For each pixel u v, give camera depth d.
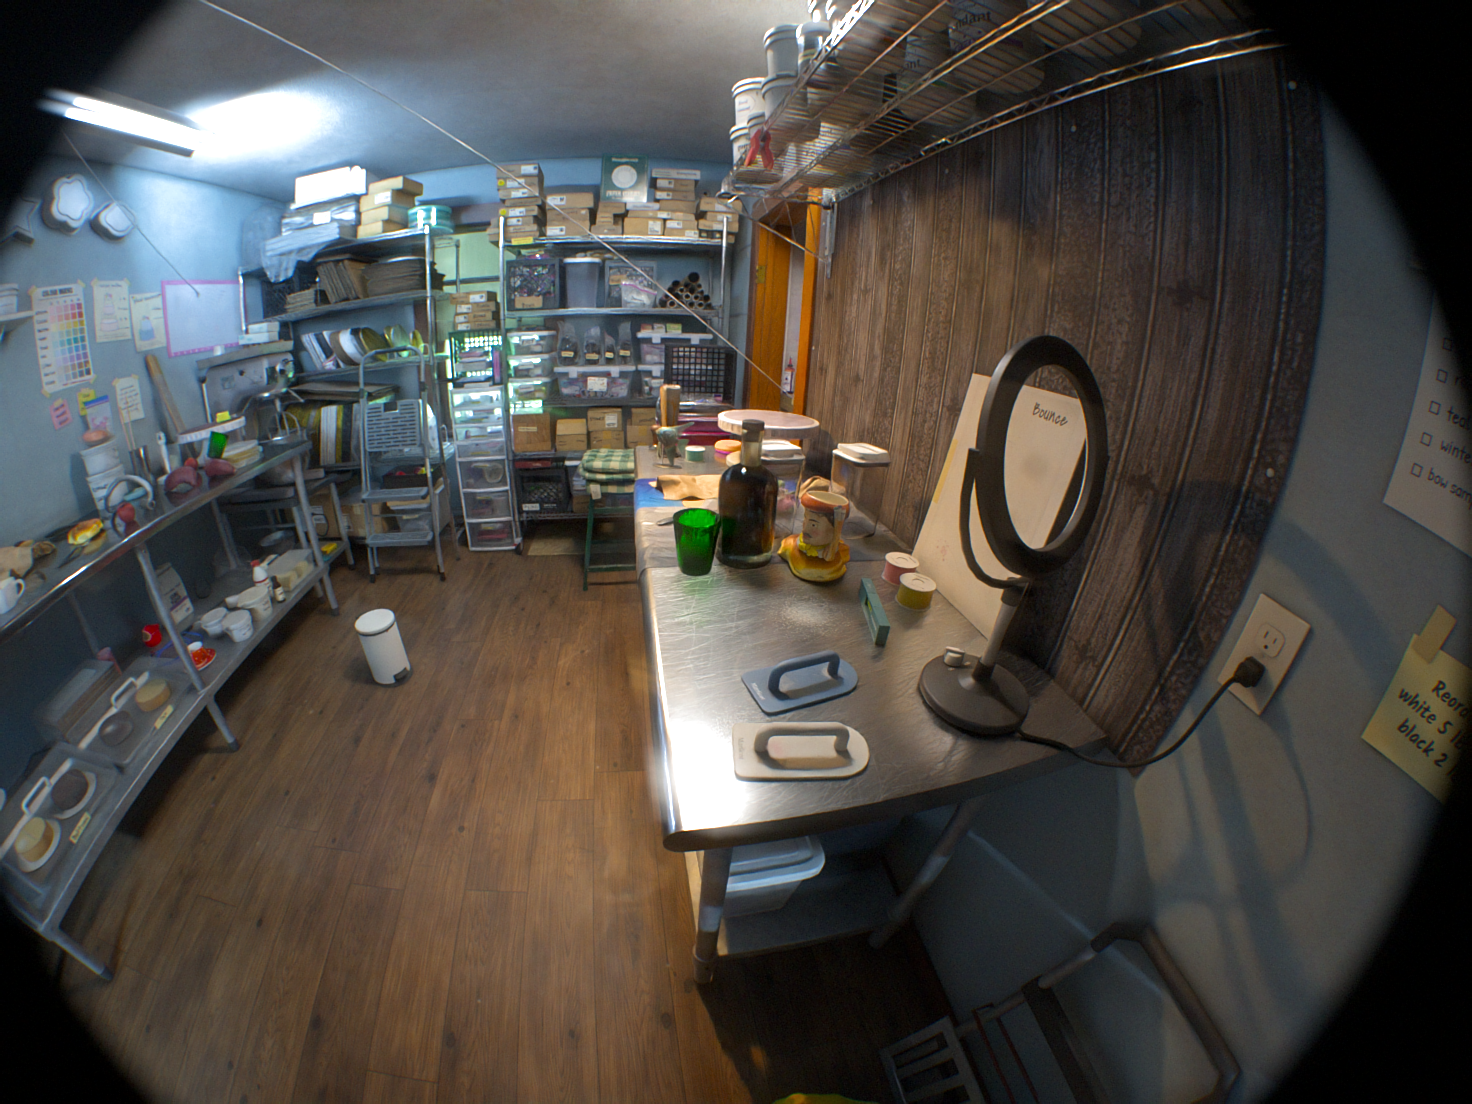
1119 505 0.518
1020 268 0.636
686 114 1.782
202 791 1.084
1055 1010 0.440
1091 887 0.501
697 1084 0.683
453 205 2.331
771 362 2.439
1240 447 0.333
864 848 0.940
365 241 1.907
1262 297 0.266
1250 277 0.273
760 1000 0.869
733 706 0.581
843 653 0.684
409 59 1.011
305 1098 0.449
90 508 1.061
